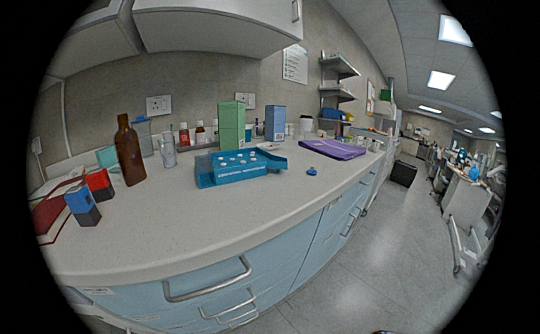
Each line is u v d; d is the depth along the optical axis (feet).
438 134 10.744
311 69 2.786
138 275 0.244
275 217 0.566
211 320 0.774
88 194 0.285
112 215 0.400
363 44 3.948
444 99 4.743
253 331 1.319
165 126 1.639
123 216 0.424
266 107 1.935
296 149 1.667
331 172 1.029
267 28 1.053
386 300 1.353
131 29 0.500
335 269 2.569
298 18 0.997
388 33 2.402
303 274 1.612
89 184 0.373
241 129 1.393
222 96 1.984
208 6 0.608
